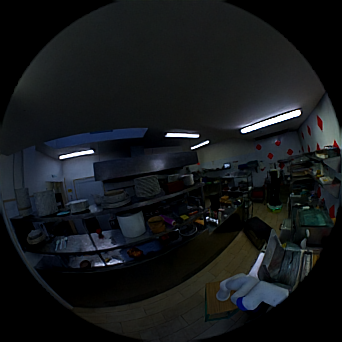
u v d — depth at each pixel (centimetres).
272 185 189.2
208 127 132.5
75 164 235.5
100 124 70.1
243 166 347.5
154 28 11.9
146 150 364.2
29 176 48.5
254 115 91.4
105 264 61.9
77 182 233.0
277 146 218.4
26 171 42.5
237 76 36.9
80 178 237.8
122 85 39.5
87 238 70.5
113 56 20.1
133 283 61.8
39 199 35.1
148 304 50.5
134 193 325.9
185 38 17.4
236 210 166.0
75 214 54.9
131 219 84.5
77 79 21.7
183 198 329.5
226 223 146.4
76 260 51.6
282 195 181.3
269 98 50.1
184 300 56.6
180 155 306.9
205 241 118.3
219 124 123.6
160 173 380.8
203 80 44.9
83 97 34.7
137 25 9.2
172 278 85.4
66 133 57.1
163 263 84.7
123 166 225.1
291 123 97.3
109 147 252.8
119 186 304.5
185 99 65.0
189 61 30.7
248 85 42.7
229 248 144.3
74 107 37.6
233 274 79.2
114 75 30.8
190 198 146.9
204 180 525.2
